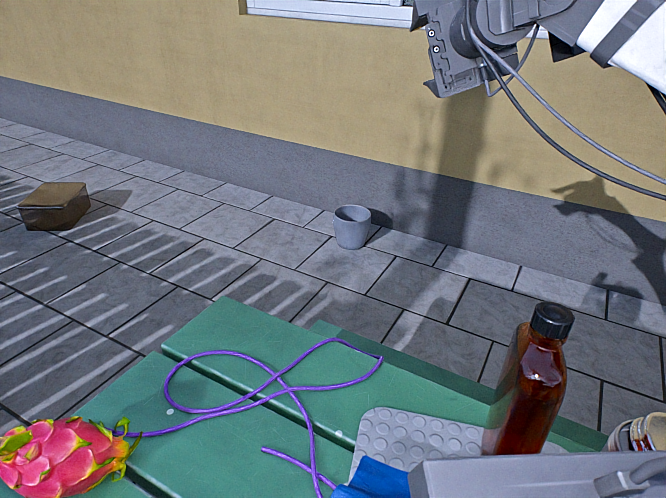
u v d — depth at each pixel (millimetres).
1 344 1641
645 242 1837
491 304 1891
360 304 1870
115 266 2062
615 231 1872
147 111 2920
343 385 590
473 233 2184
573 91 1721
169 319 1769
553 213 1958
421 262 2147
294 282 1988
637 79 1614
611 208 1841
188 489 476
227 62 2439
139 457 505
